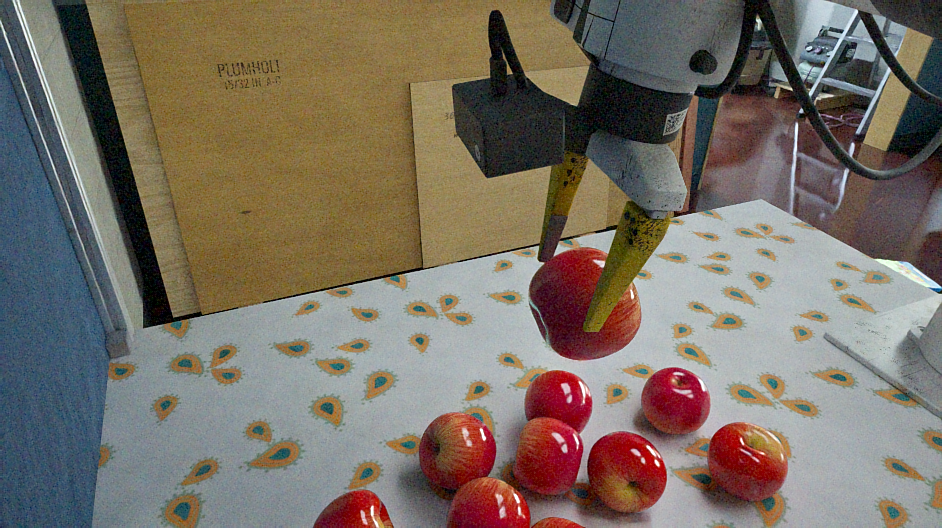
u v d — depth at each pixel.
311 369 0.845
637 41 0.306
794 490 0.691
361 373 0.840
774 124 4.306
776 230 1.228
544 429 0.651
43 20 1.553
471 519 0.568
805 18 5.025
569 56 2.428
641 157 0.334
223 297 2.209
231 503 0.660
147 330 0.909
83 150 1.696
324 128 2.131
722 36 0.305
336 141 2.166
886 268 1.111
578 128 0.347
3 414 0.481
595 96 0.345
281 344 0.889
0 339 0.505
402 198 2.357
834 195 3.303
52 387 0.603
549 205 0.444
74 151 1.579
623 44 0.311
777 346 0.911
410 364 0.858
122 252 1.959
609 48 0.316
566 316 0.409
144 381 0.817
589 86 0.350
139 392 0.799
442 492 0.678
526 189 2.567
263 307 0.965
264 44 1.952
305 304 0.975
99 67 1.890
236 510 0.653
